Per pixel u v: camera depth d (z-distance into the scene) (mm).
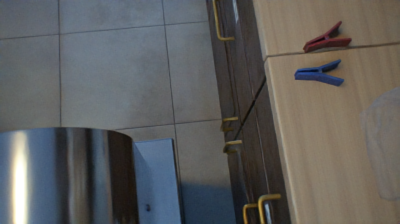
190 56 1594
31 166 526
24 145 534
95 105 1528
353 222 549
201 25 1634
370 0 649
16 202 513
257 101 795
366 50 623
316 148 577
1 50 1585
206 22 1638
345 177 566
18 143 534
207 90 1554
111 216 554
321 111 594
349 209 554
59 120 1508
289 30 631
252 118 864
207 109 1532
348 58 619
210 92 1552
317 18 638
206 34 1623
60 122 1506
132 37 1612
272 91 605
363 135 584
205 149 1487
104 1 1657
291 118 590
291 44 624
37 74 1559
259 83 760
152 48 1600
